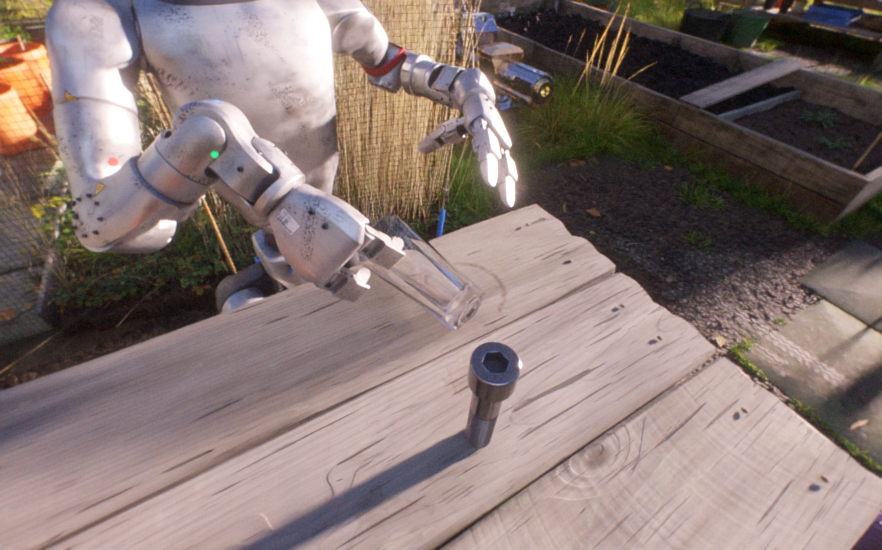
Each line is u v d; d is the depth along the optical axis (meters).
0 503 0.352
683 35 3.273
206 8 0.419
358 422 0.413
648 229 1.996
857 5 4.238
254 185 0.373
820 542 0.348
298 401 0.428
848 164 2.121
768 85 2.832
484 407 0.335
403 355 0.473
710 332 1.543
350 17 0.515
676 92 2.592
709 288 1.713
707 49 3.159
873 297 1.699
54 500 0.355
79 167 0.385
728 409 0.435
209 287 1.511
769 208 2.157
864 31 3.939
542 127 2.709
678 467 0.390
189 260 1.517
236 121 0.363
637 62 2.960
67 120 0.379
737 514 0.362
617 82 2.776
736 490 0.376
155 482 0.367
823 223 2.048
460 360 0.470
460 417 0.420
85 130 0.380
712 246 1.915
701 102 2.411
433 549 0.347
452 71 0.631
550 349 0.484
